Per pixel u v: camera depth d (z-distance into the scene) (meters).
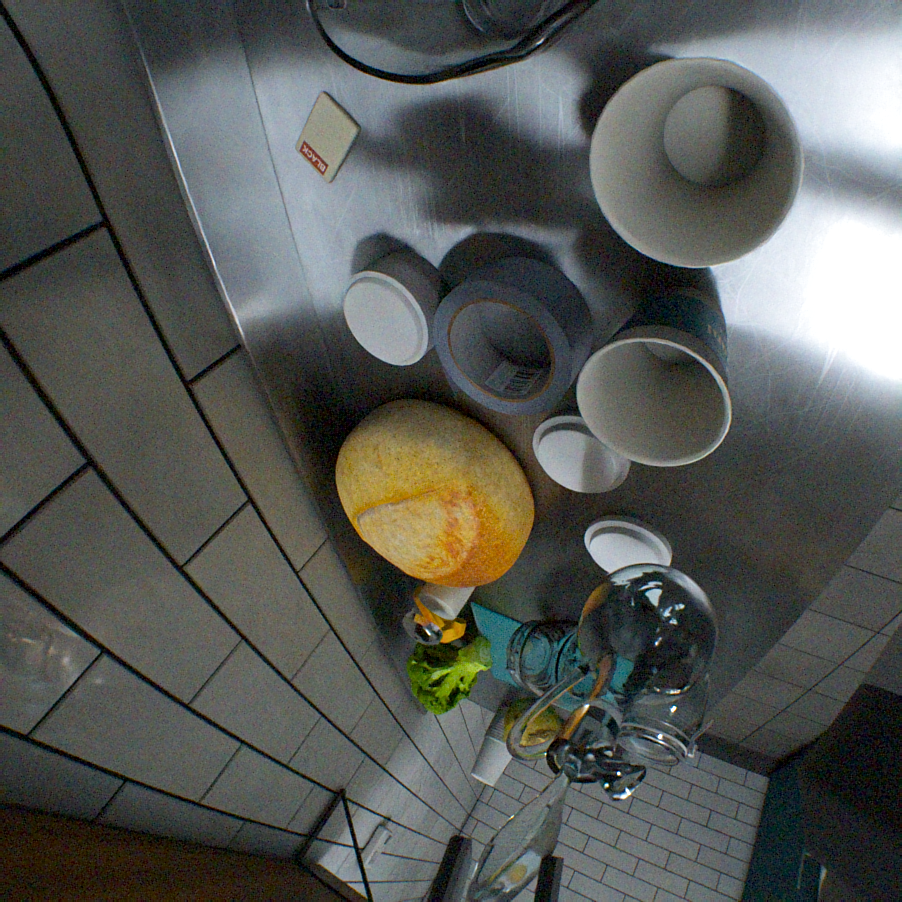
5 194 0.224
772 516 0.365
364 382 0.519
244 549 0.510
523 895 2.178
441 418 0.456
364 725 0.913
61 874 0.283
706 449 0.248
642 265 0.292
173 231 0.336
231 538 0.489
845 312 0.243
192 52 0.275
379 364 0.487
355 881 1.160
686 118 0.218
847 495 0.315
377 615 0.794
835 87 0.176
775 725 2.246
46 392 0.288
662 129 0.225
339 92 0.304
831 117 0.186
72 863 0.302
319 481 0.567
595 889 2.162
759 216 0.179
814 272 0.239
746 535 0.392
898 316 0.226
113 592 0.375
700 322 0.245
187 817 0.515
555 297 0.308
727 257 0.180
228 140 0.330
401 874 1.587
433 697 0.810
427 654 0.883
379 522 0.482
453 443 0.440
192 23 0.265
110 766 0.399
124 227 0.300
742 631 0.477
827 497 0.326
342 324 0.474
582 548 0.522
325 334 0.498
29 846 0.285
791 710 2.083
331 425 0.557
